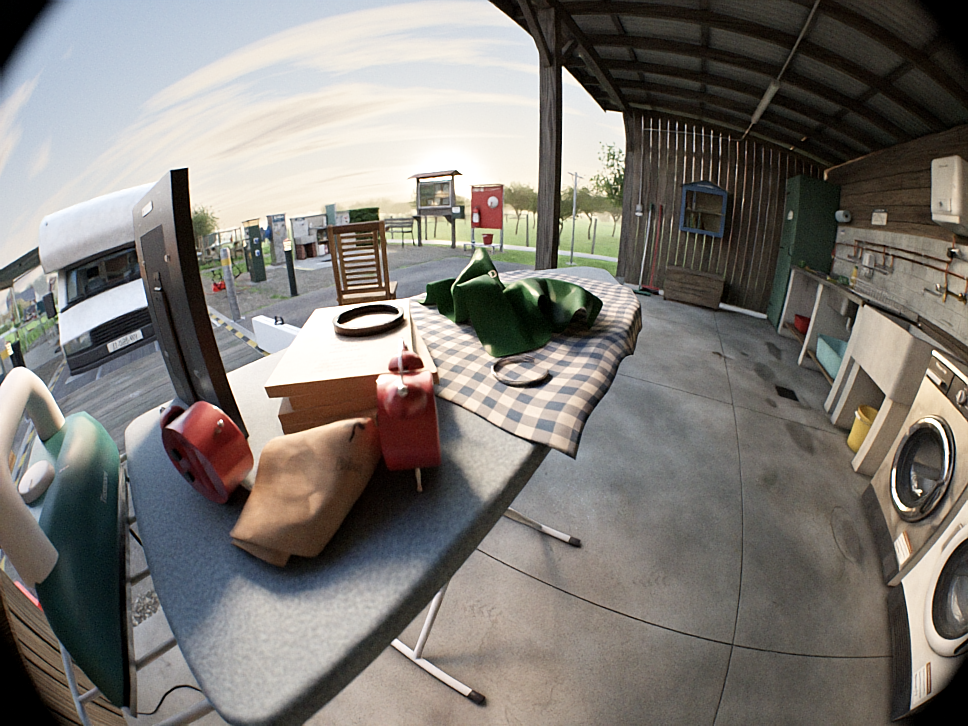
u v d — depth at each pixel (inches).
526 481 9.22
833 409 61.12
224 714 2.13
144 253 7.70
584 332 18.12
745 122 102.34
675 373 86.49
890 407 33.75
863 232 65.65
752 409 68.08
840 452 48.04
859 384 50.19
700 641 24.55
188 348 7.96
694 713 16.43
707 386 79.40
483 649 27.59
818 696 10.17
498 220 293.42
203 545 5.36
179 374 9.14
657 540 39.79
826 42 25.11
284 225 280.84
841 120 53.13
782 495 42.32
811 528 34.03
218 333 116.24
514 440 9.94
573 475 53.39
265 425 10.03
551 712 20.27
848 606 18.76
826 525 33.27
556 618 30.92
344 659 3.99
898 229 43.16
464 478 8.48
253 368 13.91
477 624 30.52
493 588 35.08
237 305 128.46
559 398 11.95
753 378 82.79
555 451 59.17
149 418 9.39
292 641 4.01
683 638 25.58
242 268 297.14
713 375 85.07
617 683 22.34
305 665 3.63
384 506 7.47
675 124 133.11
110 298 91.02
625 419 67.61
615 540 40.79
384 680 23.14
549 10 53.50
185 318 7.22
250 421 10.15
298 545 5.55
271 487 6.47
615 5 52.74
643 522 43.13
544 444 9.66
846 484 39.42
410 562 6.09
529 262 251.00
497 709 20.93
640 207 162.04
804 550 30.95
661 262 169.01
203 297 7.21
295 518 5.86
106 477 5.45
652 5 47.81
